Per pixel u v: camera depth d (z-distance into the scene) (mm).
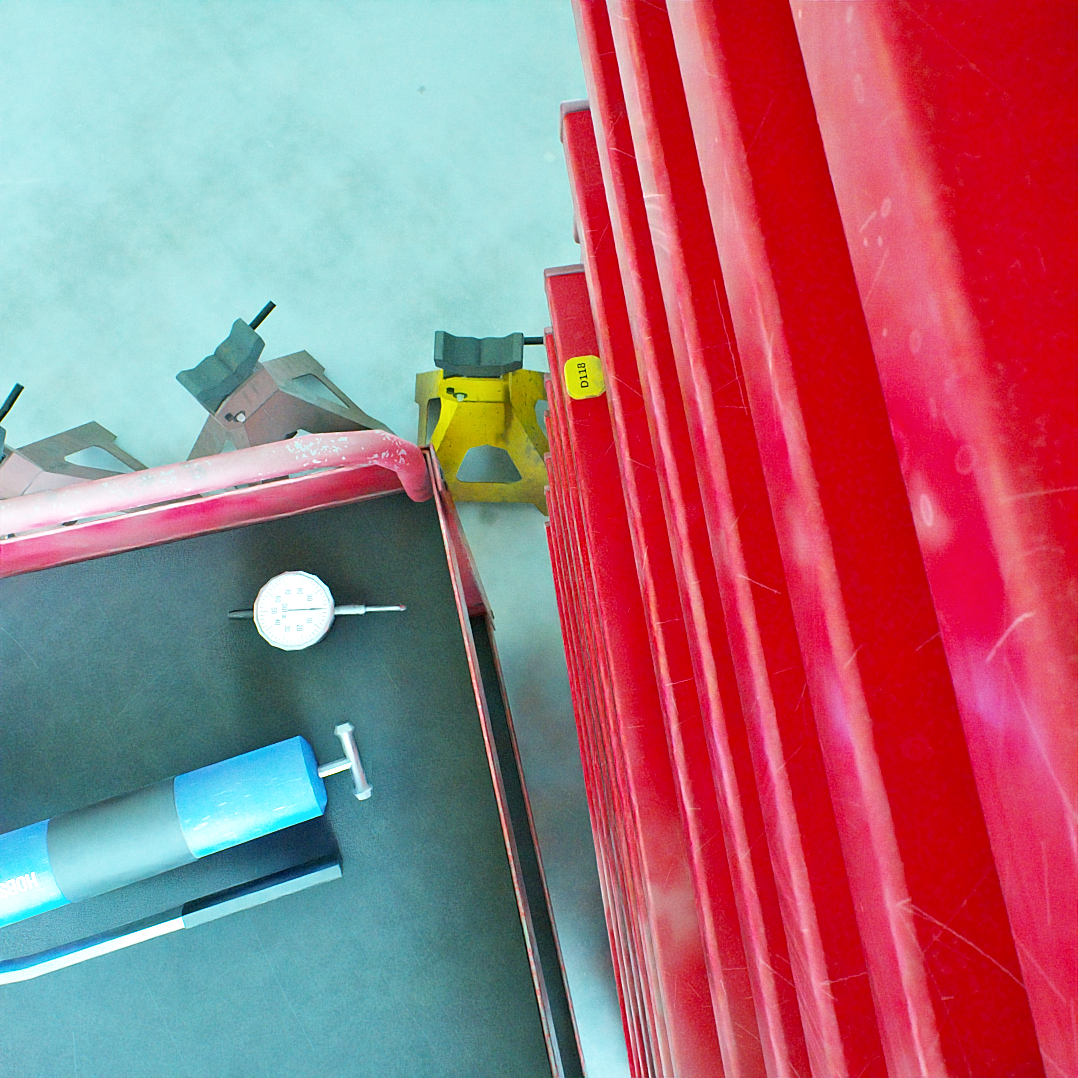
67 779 704
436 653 721
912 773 140
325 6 1792
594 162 385
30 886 612
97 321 1662
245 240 1692
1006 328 93
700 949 484
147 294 1672
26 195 1715
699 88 174
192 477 595
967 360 94
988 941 135
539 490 1520
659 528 353
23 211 1708
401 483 742
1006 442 91
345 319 1659
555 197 1704
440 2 1791
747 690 208
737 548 205
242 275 1678
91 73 1766
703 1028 476
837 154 116
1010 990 133
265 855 692
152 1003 672
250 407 1330
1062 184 97
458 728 709
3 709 715
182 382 1219
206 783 643
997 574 92
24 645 725
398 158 1723
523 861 1341
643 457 359
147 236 1696
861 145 108
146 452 1611
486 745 644
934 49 100
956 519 99
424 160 1722
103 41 1780
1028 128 98
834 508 148
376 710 713
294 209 1704
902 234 101
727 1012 319
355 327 1655
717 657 256
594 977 1432
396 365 1640
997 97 99
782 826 195
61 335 1657
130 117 1746
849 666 143
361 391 1631
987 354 93
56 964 631
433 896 685
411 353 1644
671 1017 478
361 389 1631
